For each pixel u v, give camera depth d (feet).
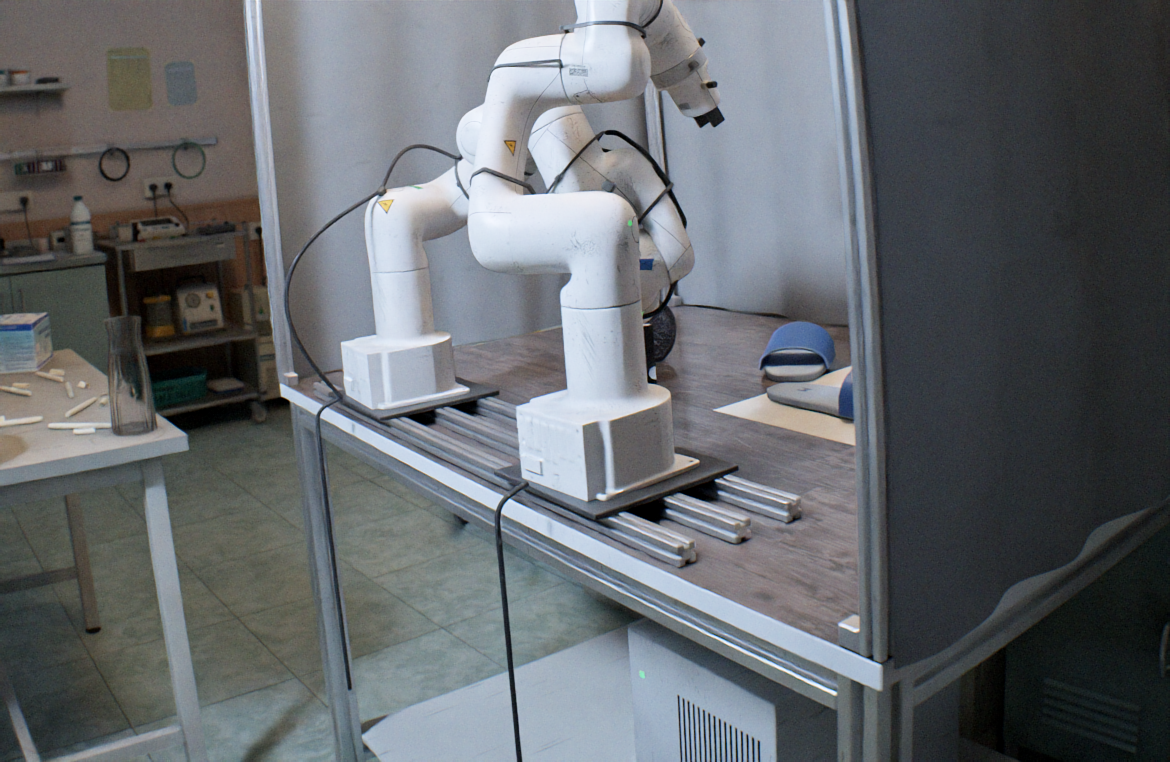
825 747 3.735
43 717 6.732
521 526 3.390
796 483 3.231
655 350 5.120
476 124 4.223
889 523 2.077
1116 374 2.555
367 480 12.049
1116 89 2.589
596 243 3.232
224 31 16.622
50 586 9.160
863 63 2.098
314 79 5.659
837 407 3.875
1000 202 2.289
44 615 8.506
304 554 9.844
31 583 7.936
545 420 3.218
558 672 5.837
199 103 16.315
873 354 2.062
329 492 5.300
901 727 2.128
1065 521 2.344
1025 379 2.321
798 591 2.461
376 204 4.560
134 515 11.158
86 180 15.239
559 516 3.182
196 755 5.609
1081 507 2.393
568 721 5.273
